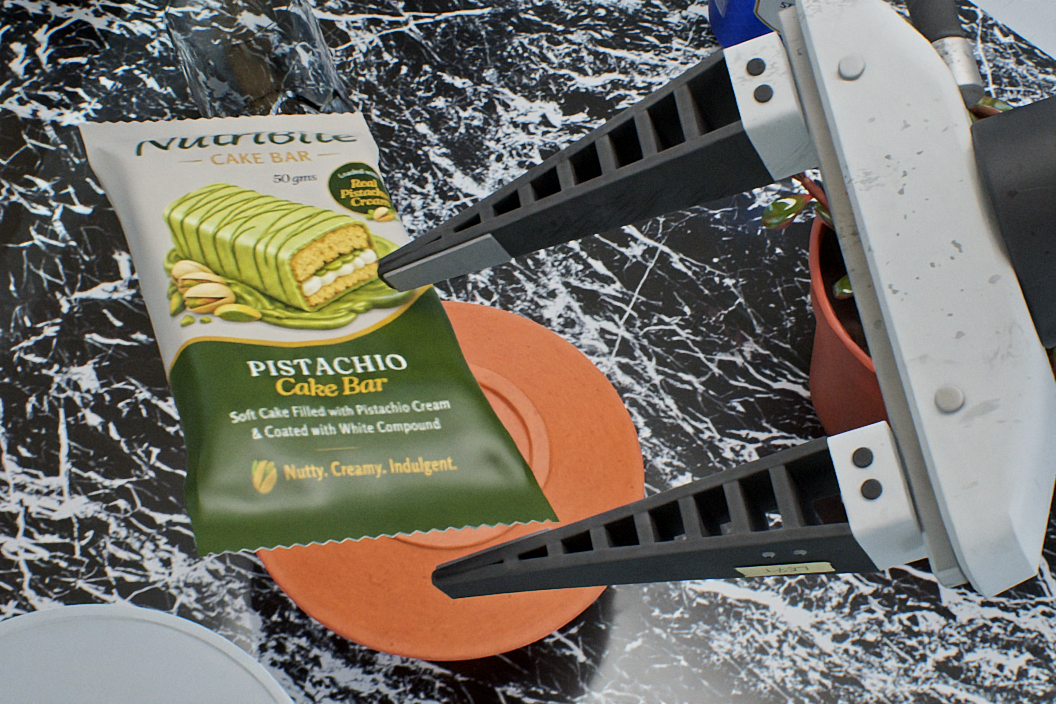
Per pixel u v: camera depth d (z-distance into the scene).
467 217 0.521
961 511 0.446
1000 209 0.459
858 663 0.838
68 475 0.855
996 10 1.003
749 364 0.900
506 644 0.769
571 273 0.916
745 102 0.500
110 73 0.951
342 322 0.524
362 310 0.529
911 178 0.473
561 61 0.970
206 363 0.506
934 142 0.474
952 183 0.469
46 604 0.829
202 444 0.486
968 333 0.456
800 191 0.944
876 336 0.479
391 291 0.538
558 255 0.920
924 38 0.489
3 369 0.876
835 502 0.871
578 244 0.923
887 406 0.473
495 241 0.520
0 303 0.891
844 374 0.836
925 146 0.474
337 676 0.822
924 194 0.470
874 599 0.852
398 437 0.495
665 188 0.514
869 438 0.461
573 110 0.957
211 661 0.721
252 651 0.825
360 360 0.514
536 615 0.773
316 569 0.774
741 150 0.505
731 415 0.887
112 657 0.721
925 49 0.485
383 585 0.769
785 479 0.465
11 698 0.713
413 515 0.482
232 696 0.716
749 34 0.947
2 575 0.833
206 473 0.479
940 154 0.473
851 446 0.462
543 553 0.488
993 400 0.450
